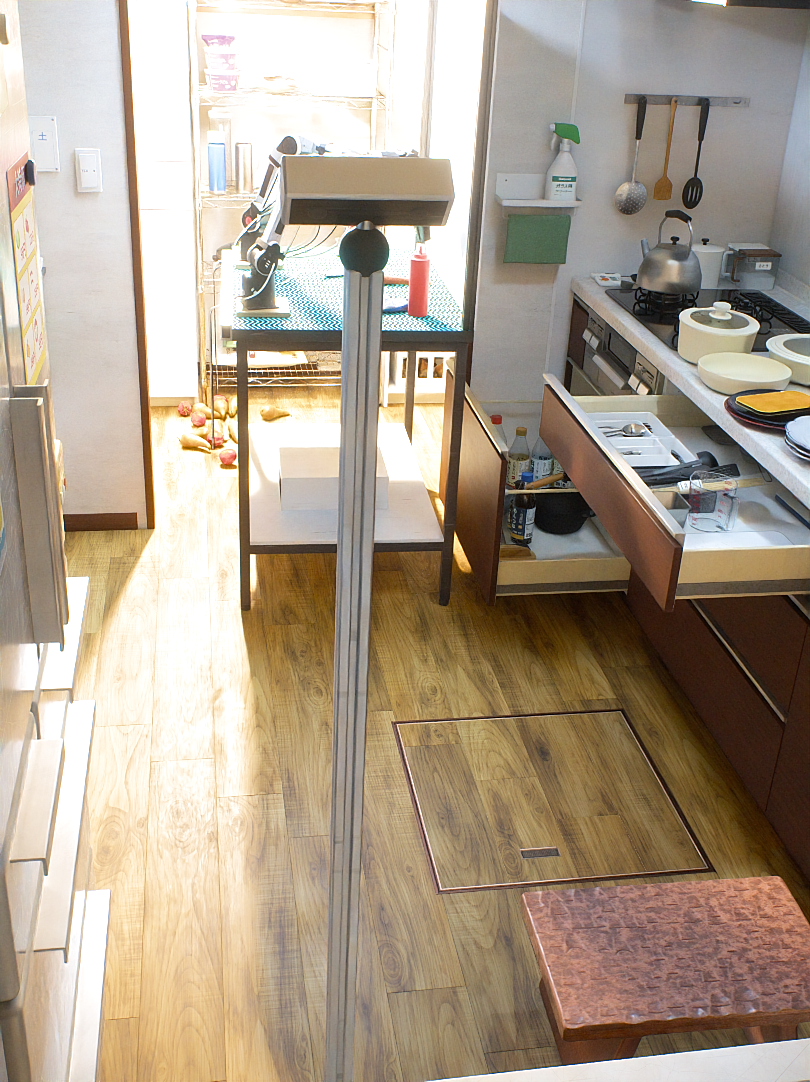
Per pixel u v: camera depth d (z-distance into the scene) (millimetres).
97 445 3794
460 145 3340
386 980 2271
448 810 2728
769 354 2966
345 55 4860
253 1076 2065
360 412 684
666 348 3143
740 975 2005
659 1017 1917
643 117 3581
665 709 3136
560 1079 1014
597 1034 1904
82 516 3888
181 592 3575
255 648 3312
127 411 3760
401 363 5055
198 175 4558
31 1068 1261
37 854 1177
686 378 2929
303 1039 2140
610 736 3017
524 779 2844
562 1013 1915
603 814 2741
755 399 2690
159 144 4464
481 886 2510
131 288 3592
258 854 2567
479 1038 2160
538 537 3684
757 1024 1946
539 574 3374
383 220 638
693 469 2764
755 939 2080
